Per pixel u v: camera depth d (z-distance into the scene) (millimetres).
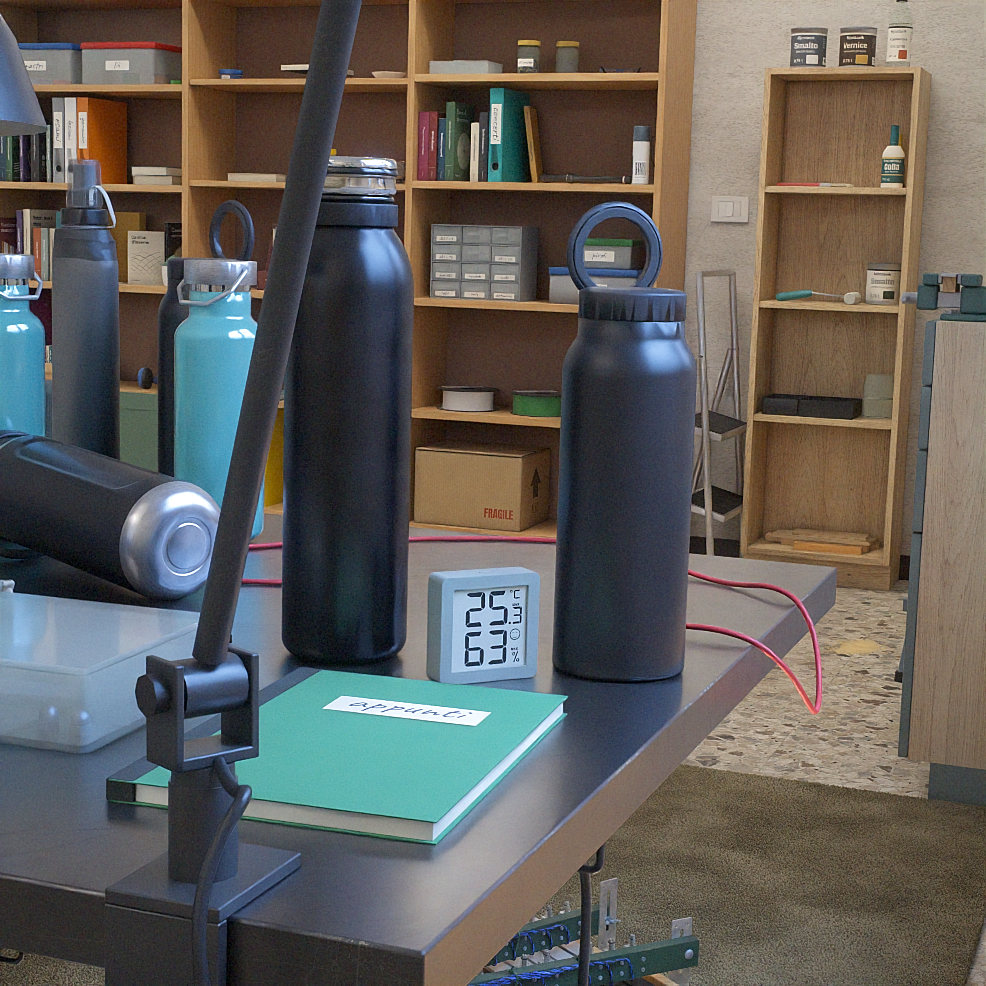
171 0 5769
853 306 5070
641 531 966
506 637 978
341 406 972
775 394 5369
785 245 5331
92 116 5854
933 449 3135
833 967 2458
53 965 2397
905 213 4981
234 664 653
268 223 5963
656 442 961
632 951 2213
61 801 755
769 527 5461
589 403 963
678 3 5155
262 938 631
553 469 5704
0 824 725
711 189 5419
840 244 5272
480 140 5361
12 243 6105
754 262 5400
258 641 1054
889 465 5087
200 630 640
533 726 854
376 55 5743
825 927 2600
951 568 3151
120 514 1132
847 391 5320
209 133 5803
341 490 979
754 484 5307
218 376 1326
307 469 983
